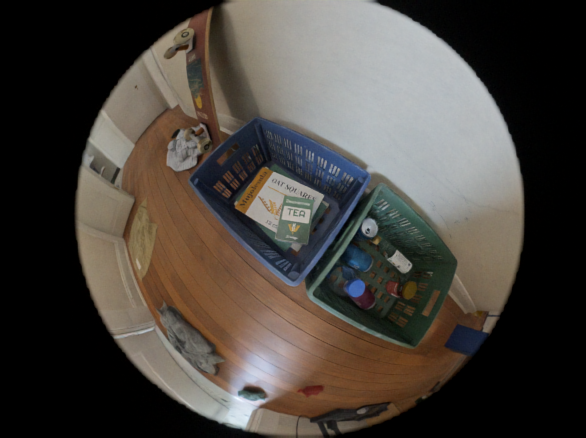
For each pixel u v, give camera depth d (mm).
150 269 423
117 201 361
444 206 211
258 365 316
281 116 363
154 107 889
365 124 229
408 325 236
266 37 111
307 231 361
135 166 703
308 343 362
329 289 417
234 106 436
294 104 292
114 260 259
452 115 75
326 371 304
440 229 264
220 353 323
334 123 280
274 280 440
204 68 152
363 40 67
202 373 236
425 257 331
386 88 132
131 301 234
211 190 382
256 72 230
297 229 363
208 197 329
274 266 238
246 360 322
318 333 375
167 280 417
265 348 352
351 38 73
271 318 397
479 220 122
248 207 447
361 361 311
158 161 654
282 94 277
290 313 403
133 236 469
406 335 204
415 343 156
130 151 827
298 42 115
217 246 474
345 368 304
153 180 599
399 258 383
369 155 293
